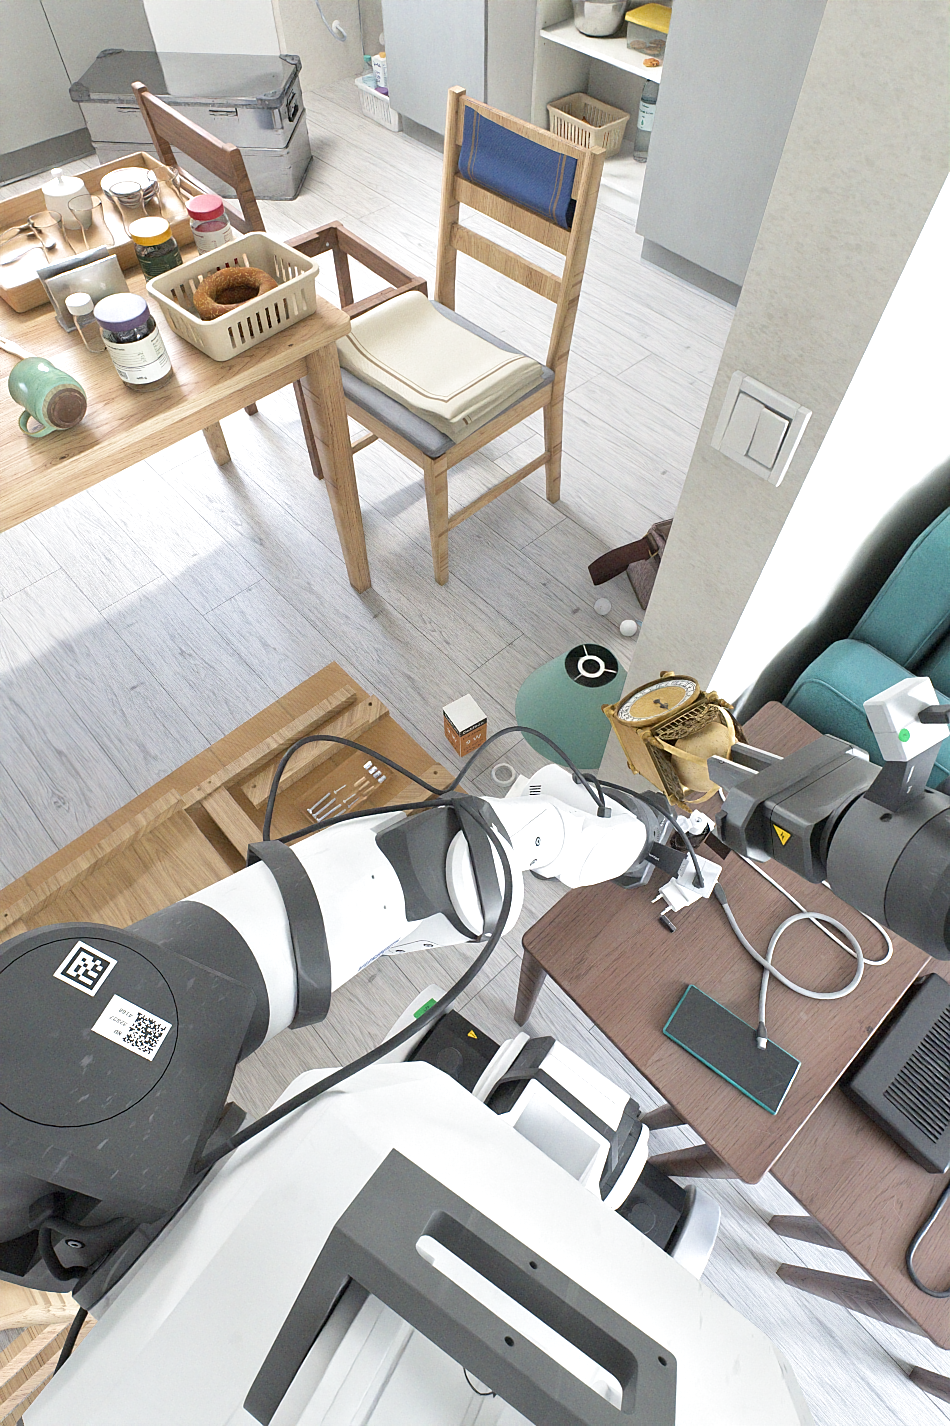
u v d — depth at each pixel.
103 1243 0.311
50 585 2.055
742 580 0.847
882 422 0.767
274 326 1.368
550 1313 0.190
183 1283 0.269
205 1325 0.260
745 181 2.366
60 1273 0.308
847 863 0.458
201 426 1.393
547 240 1.650
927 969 1.039
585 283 2.810
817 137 0.539
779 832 0.505
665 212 2.627
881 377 0.671
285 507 2.207
